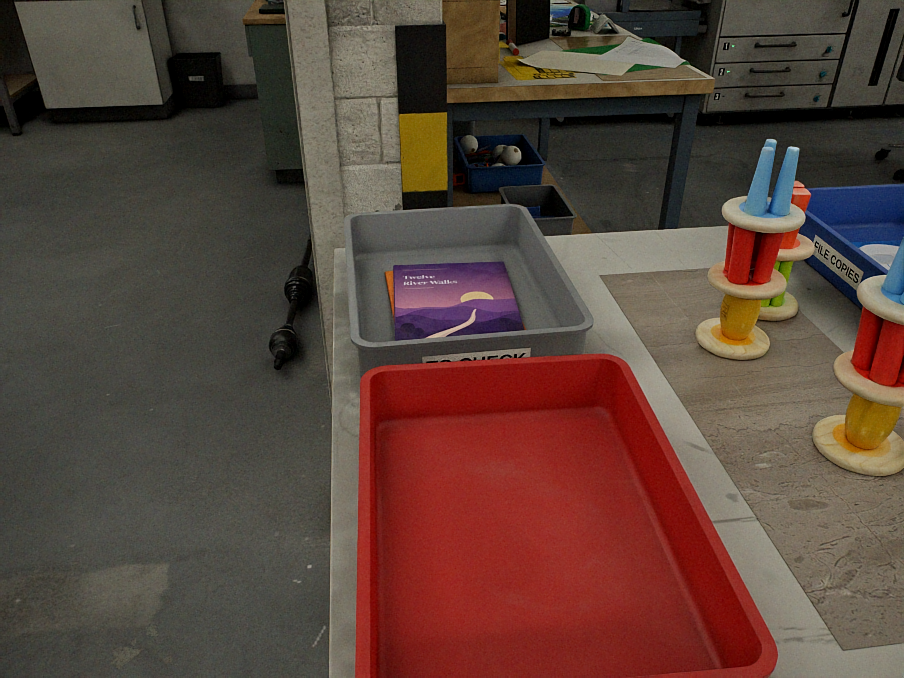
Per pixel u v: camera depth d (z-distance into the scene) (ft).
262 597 5.149
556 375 2.281
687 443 2.253
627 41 6.986
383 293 3.034
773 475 2.129
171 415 6.881
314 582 5.257
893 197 3.527
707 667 1.604
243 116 15.345
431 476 2.113
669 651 1.637
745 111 14.634
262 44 10.856
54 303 8.681
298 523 5.734
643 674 1.590
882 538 1.927
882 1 13.730
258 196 11.542
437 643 1.655
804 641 1.672
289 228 10.499
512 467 2.144
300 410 6.941
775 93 14.414
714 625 1.638
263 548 5.523
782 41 13.885
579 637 1.667
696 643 1.654
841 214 3.544
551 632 1.678
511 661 1.617
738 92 14.304
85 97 14.609
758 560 1.869
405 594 1.768
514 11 6.808
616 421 2.292
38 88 15.925
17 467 6.283
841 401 2.426
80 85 14.481
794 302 2.913
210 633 4.906
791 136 14.098
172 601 5.122
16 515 5.813
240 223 10.653
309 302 8.687
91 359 7.678
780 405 2.409
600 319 2.879
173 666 4.702
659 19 13.771
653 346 2.710
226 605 5.093
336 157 4.030
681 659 1.620
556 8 8.758
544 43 7.031
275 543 5.564
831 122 14.880
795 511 2.009
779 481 2.108
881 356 1.987
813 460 2.183
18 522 5.750
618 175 12.305
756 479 2.115
